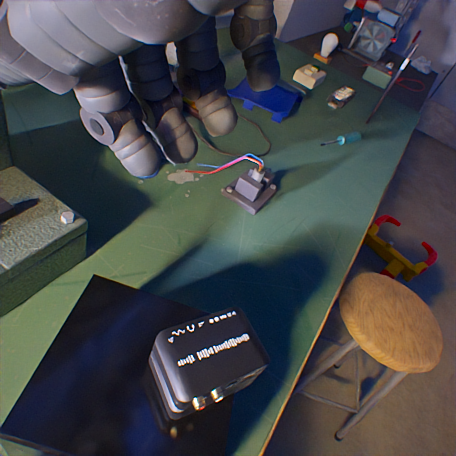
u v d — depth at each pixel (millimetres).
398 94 1464
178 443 251
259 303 462
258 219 578
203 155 660
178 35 56
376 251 1965
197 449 252
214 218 550
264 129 802
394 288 1008
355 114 1029
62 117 616
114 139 112
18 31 62
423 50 3246
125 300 316
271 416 366
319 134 867
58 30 59
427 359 864
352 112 1033
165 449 246
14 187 387
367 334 864
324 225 619
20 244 341
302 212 626
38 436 231
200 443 255
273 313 457
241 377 255
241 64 1043
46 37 62
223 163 661
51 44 63
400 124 1079
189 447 251
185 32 56
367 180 776
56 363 264
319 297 499
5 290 335
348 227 635
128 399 261
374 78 1447
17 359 335
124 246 462
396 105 1196
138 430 249
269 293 478
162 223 510
